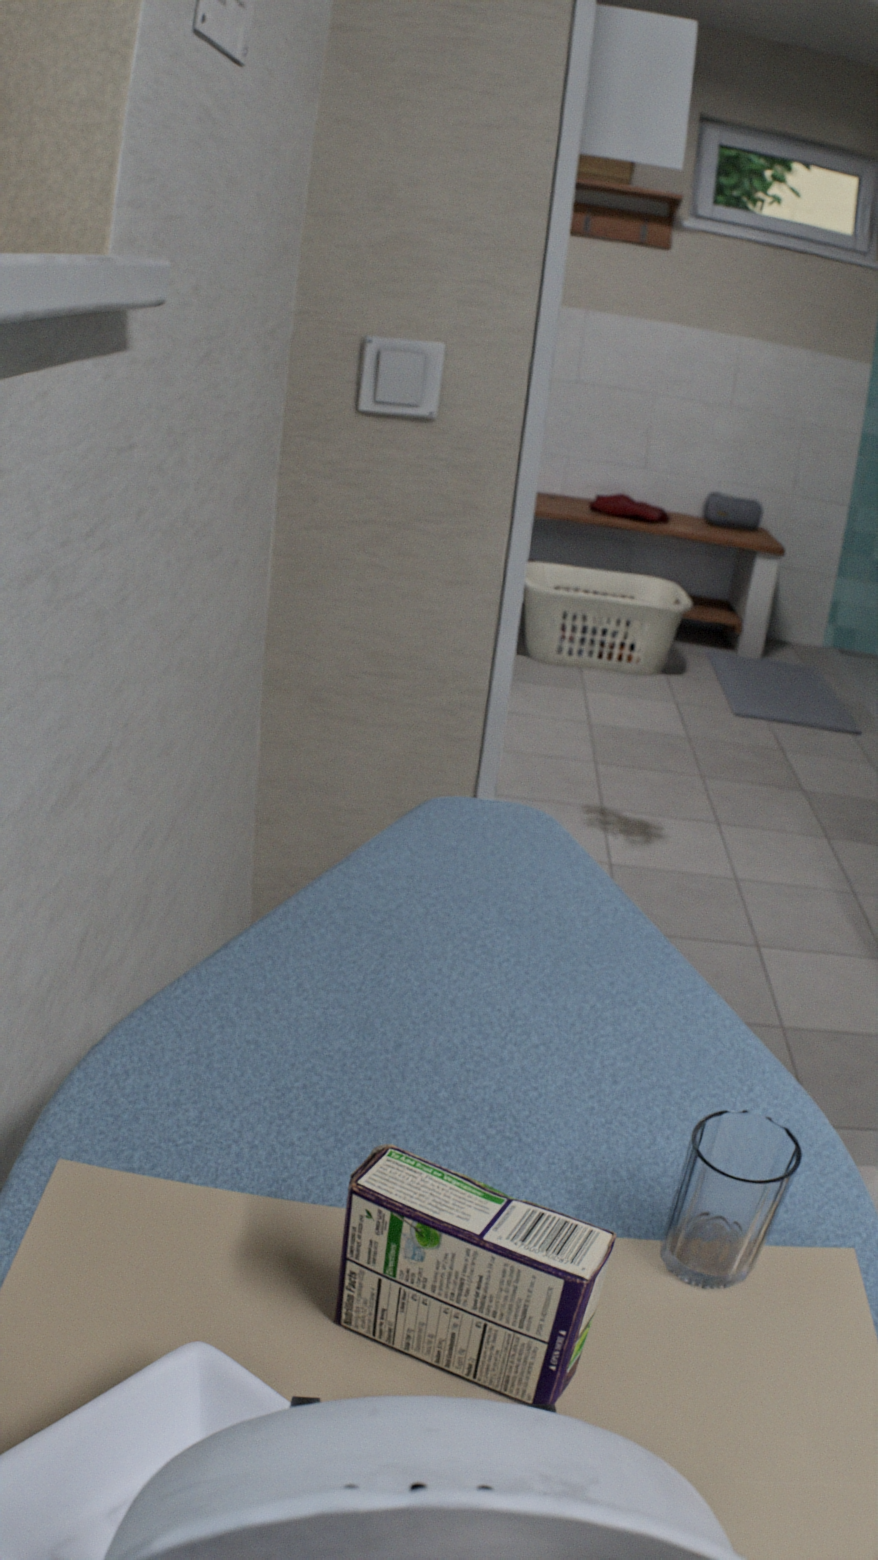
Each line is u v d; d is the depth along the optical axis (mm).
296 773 1370
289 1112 514
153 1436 312
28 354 511
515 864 753
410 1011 596
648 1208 479
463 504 1230
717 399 4321
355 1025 580
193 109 667
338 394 1188
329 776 1369
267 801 1387
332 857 1412
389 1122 516
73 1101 499
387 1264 379
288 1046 558
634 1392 385
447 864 743
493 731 1329
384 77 1037
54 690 639
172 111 627
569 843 788
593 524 4196
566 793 3061
